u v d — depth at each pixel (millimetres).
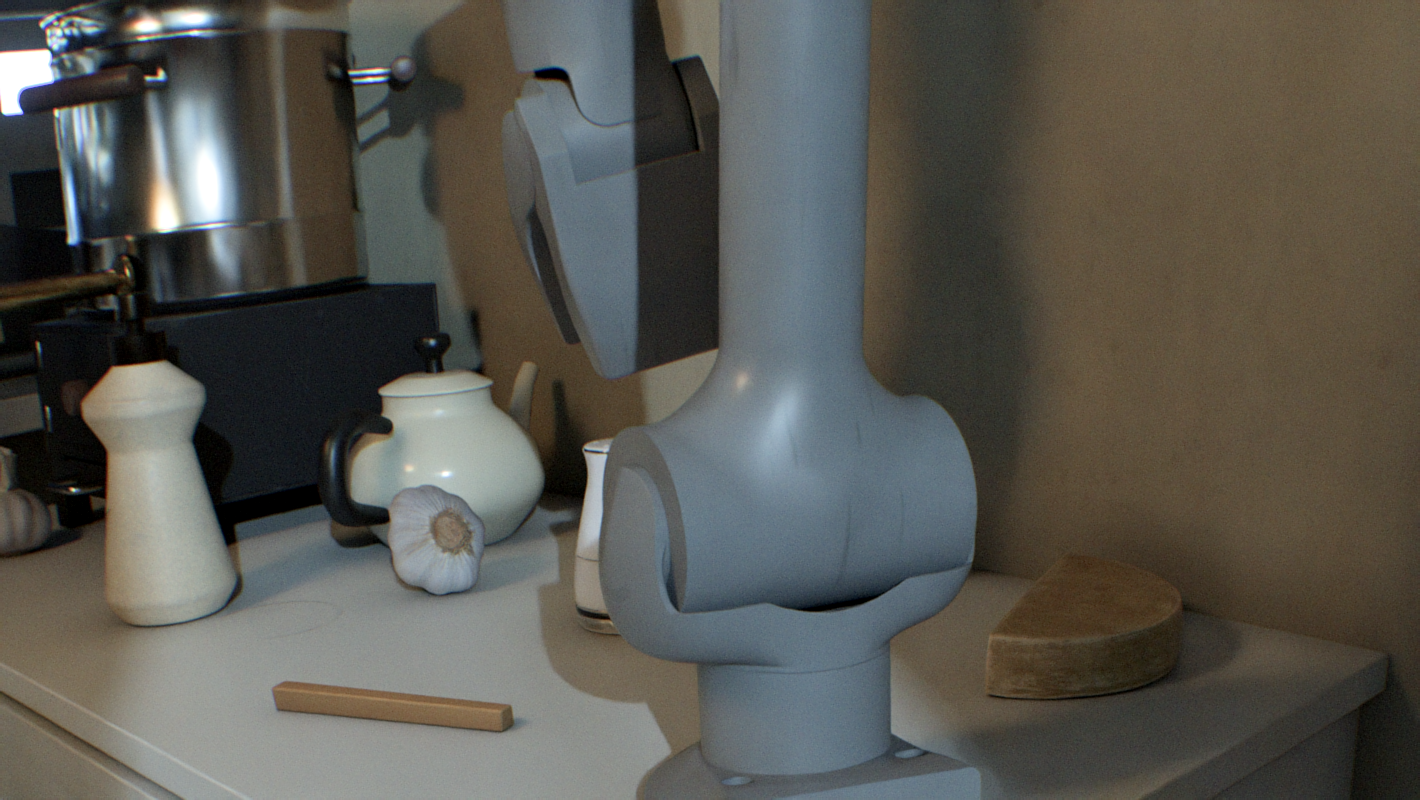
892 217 799
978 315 780
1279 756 639
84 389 921
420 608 802
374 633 762
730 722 497
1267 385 678
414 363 1033
